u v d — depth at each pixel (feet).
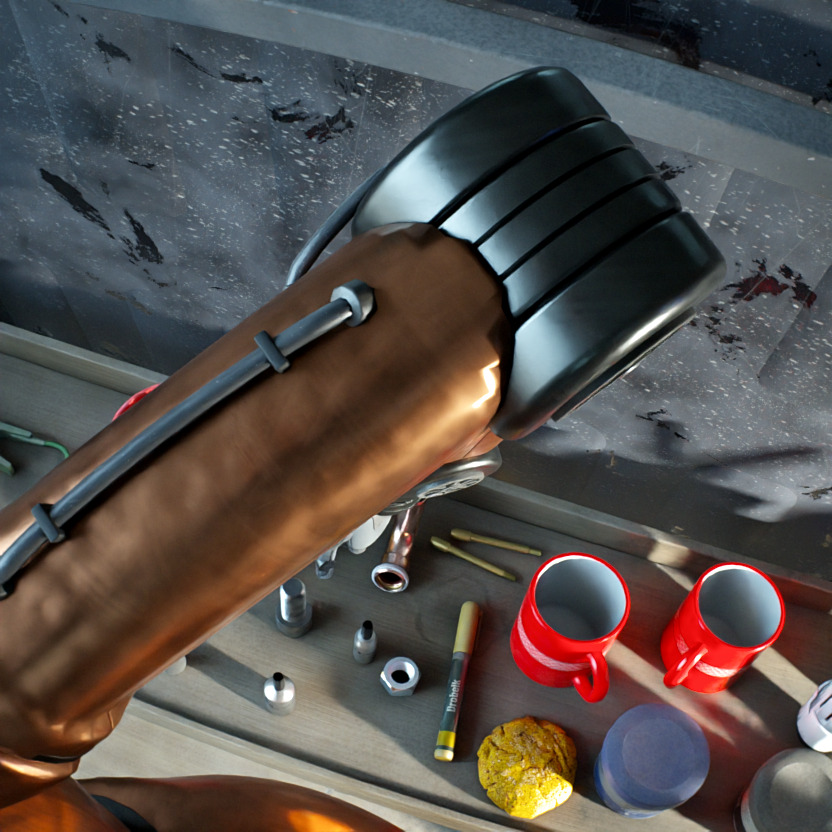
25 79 2.241
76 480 0.978
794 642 2.931
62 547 0.957
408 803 2.544
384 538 3.020
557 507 2.999
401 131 2.017
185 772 4.079
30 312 3.483
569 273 0.956
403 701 2.736
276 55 1.916
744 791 2.581
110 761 4.066
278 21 1.590
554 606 2.925
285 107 2.056
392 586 2.918
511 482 3.452
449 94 1.892
